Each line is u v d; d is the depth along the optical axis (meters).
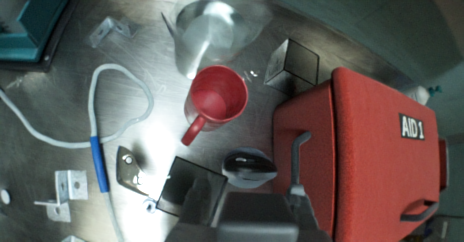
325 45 0.472
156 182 0.307
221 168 0.347
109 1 0.323
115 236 0.266
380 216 0.216
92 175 0.273
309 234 0.091
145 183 0.213
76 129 0.274
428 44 0.357
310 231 0.094
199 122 0.262
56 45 0.269
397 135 0.257
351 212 0.198
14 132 0.224
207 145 0.346
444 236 1.573
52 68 0.268
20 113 0.217
